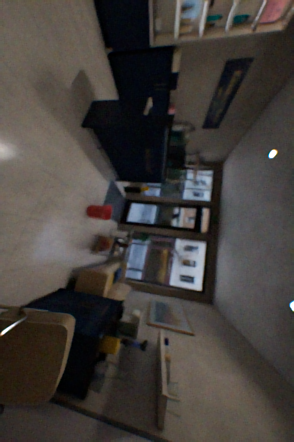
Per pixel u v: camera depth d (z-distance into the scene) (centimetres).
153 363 122.3
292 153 164.1
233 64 186.8
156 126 145.4
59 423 75.4
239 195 265.4
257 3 140.4
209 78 207.4
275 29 143.6
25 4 88.7
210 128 286.8
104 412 82.9
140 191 371.6
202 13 150.7
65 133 139.8
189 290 306.4
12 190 102.3
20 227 113.5
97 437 72.1
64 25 116.9
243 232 229.5
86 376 90.6
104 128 161.6
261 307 164.9
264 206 193.0
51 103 119.0
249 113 249.2
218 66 192.8
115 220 339.8
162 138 163.5
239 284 213.5
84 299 155.4
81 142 165.7
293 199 151.1
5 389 58.0
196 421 84.8
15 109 94.4
